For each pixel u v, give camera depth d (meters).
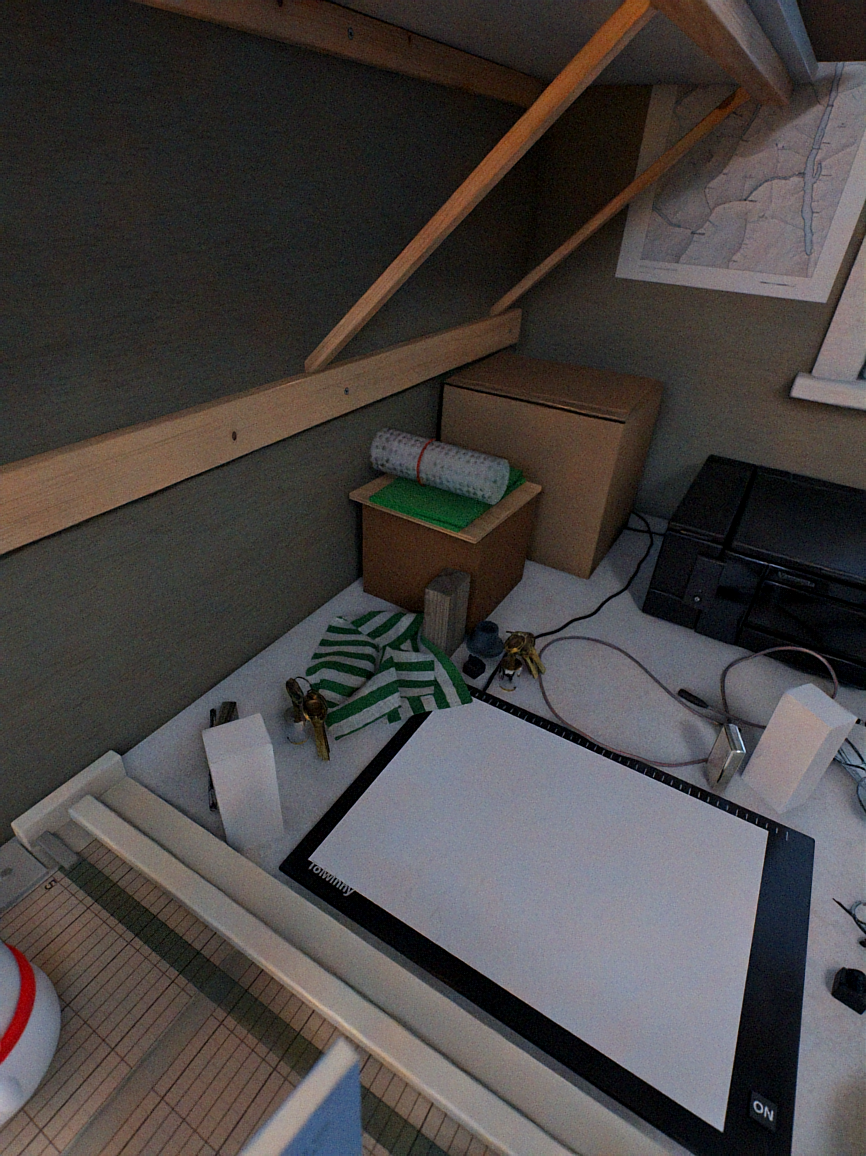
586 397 0.969
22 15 0.412
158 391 0.593
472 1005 0.506
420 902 0.566
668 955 0.538
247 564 0.785
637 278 1.109
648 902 0.577
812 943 0.562
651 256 1.082
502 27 0.658
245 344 0.666
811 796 0.700
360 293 0.802
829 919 0.582
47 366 0.498
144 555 0.642
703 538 0.866
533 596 1.007
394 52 0.687
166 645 0.710
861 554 0.831
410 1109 0.398
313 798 0.664
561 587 1.034
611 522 1.070
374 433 0.936
